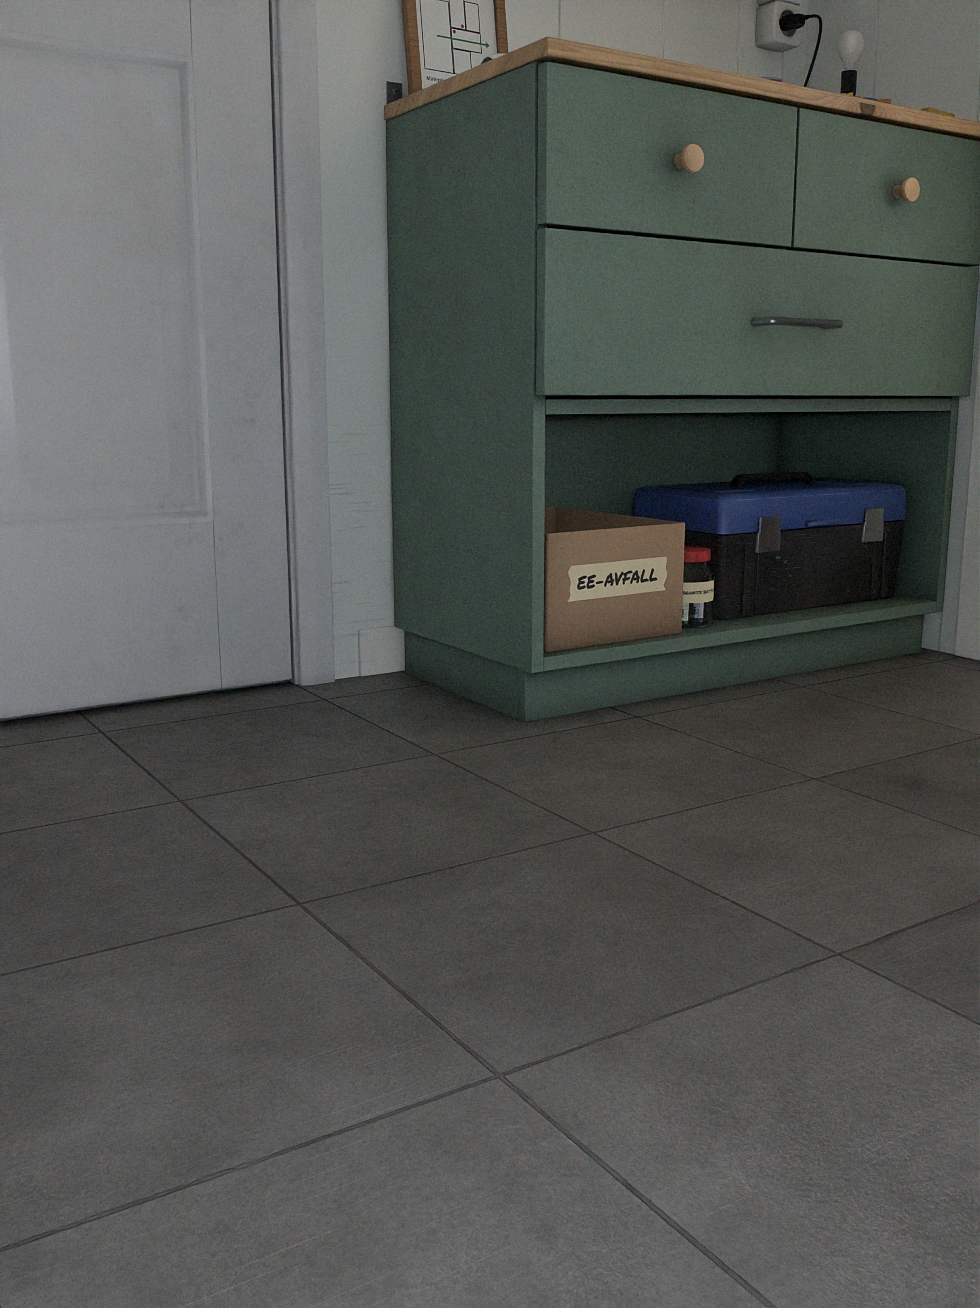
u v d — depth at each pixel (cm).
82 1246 58.0
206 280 154.0
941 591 187.6
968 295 175.5
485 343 147.3
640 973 85.9
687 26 186.9
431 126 151.9
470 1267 56.7
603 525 173.3
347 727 149.3
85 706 155.6
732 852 108.5
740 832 113.4
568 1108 69.6
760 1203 61.2
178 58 147.2
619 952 89.1
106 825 115.3
